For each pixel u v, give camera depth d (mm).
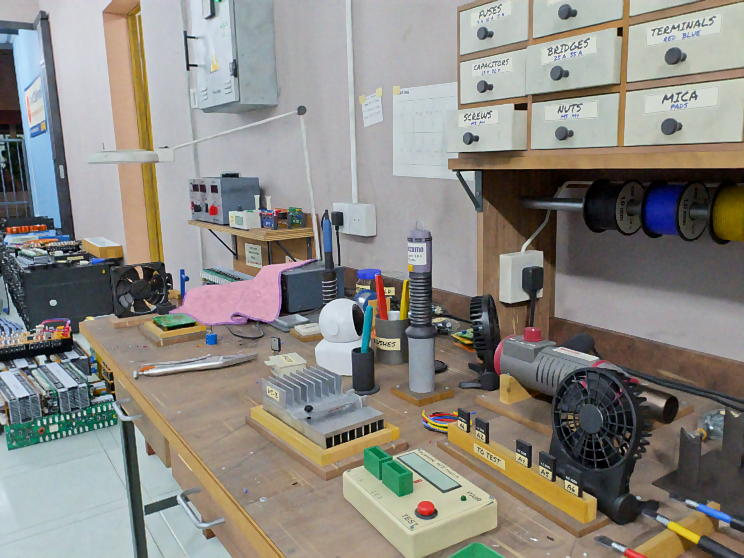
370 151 1735
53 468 2448
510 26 911
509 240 1144
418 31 1500
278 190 2259
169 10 3017
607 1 777
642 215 908
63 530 2027
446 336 1331
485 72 964
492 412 931
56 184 6487
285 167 2188
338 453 767
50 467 2457
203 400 1012
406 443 817
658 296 1065
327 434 770
